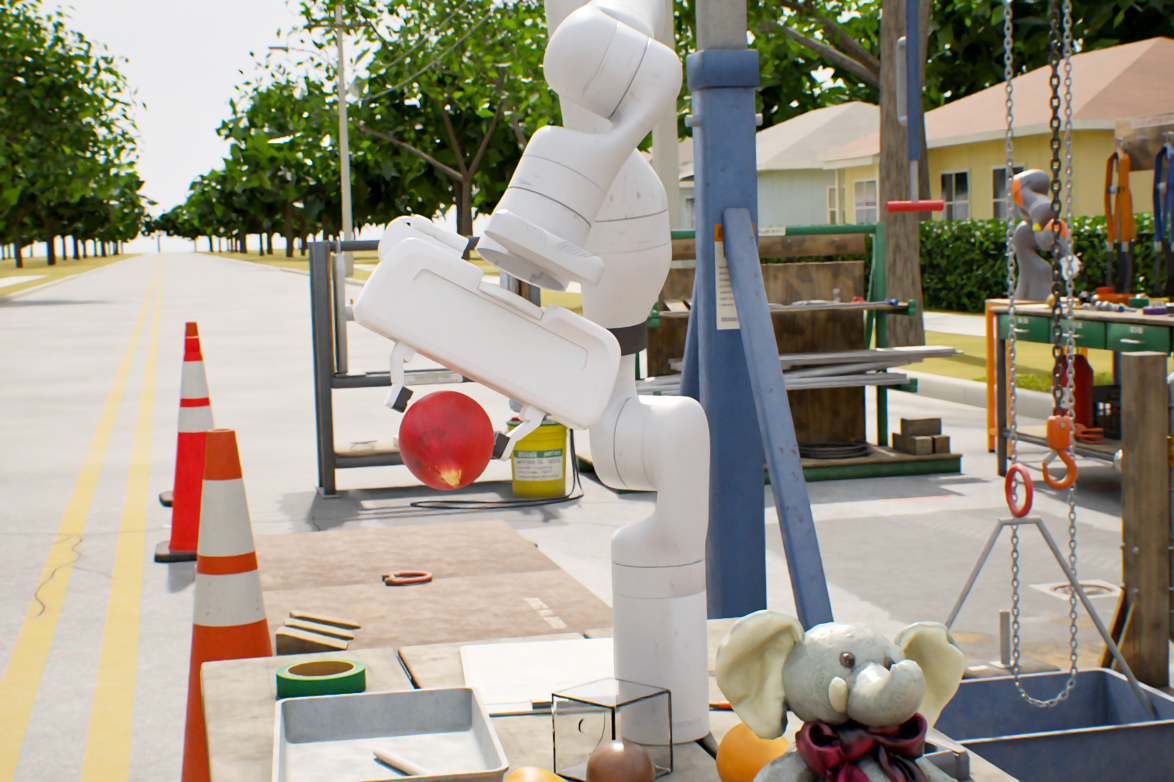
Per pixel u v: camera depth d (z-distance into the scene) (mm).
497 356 1339
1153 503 4814
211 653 3687
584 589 6054
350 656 2154
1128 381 4824
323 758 1717
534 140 1361
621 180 1676
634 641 1744
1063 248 9322
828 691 1333
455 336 1331
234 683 2039
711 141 3459
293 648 5242
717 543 3521
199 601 3708
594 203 1356
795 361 9441
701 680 1758
